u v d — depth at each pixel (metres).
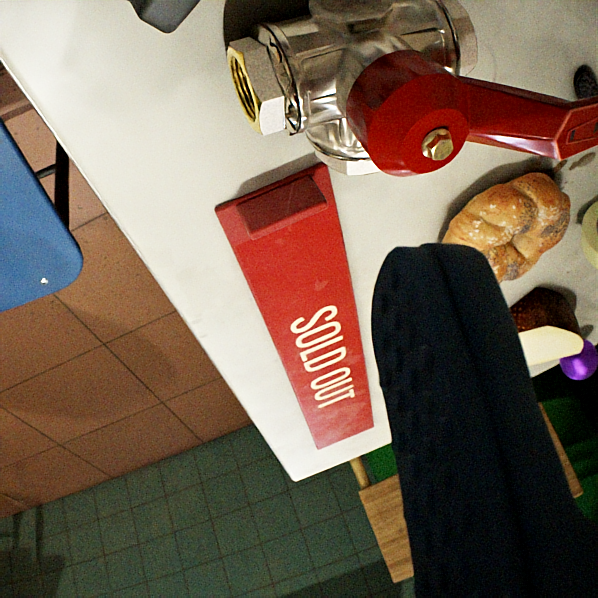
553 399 1.094
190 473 2.152
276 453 0.532
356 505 1.821
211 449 2.164
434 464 0.052
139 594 1.993
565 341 0.410
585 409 1.593
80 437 1.962
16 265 0.671
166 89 0.218
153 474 2.217
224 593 1.866
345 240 0.311
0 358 1.532
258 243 0.294
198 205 0.271
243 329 0.359
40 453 2.001
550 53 0.224
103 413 1.864
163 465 2.218
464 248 0.059
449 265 0.056
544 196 0.275
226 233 0.285
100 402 1.807
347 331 0.378
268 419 0.468
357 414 0.490
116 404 1.836
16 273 0.682
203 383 1.840
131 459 2.178
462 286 0.055
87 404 1.802
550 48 0.221
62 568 2.177
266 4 0.194
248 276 0.313
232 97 0.226
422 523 0.054
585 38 0.217
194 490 2.110
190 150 0.245
